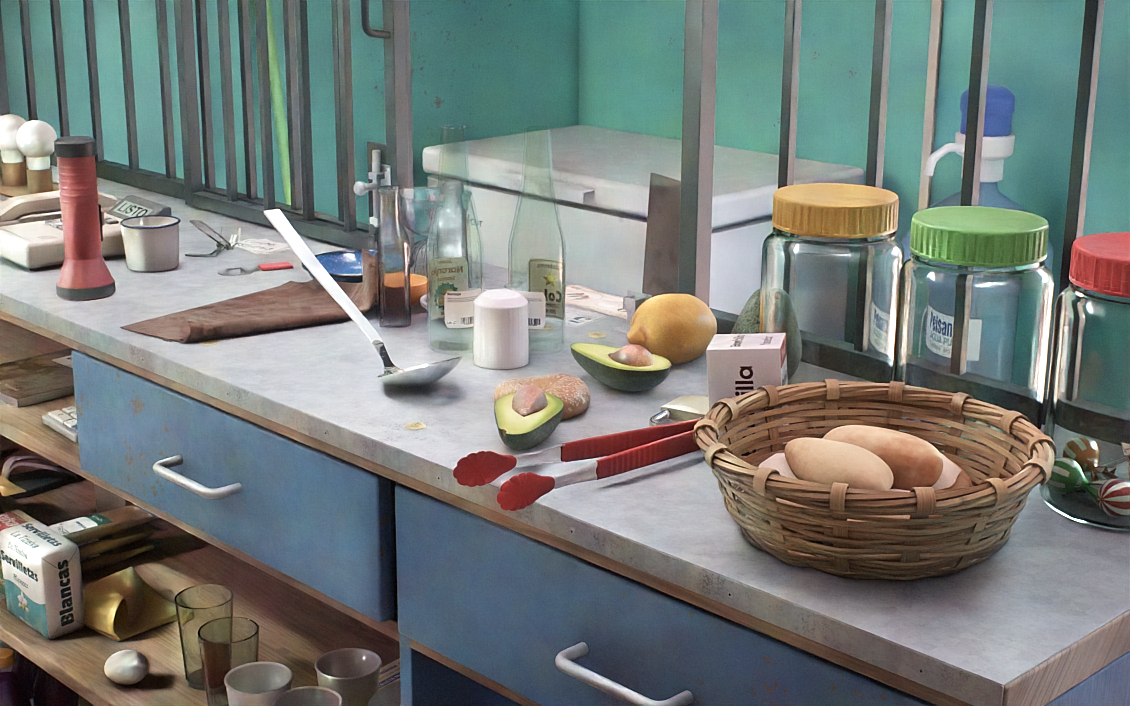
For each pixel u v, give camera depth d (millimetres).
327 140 3436
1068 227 1445
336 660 1937
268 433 1584
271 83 3242
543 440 1423
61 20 2974
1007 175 3128
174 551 2464
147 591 2293
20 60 2935
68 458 1948
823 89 3400
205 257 2130
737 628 1179
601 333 1777
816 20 3380
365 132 3500
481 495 1357
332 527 1533
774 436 1319
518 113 3797
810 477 1190
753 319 1555
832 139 3407
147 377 1731
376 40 3472
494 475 1347
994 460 1269
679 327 1634
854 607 1123
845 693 1116
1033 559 1202
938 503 1098
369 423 1493
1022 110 3080
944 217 1355
